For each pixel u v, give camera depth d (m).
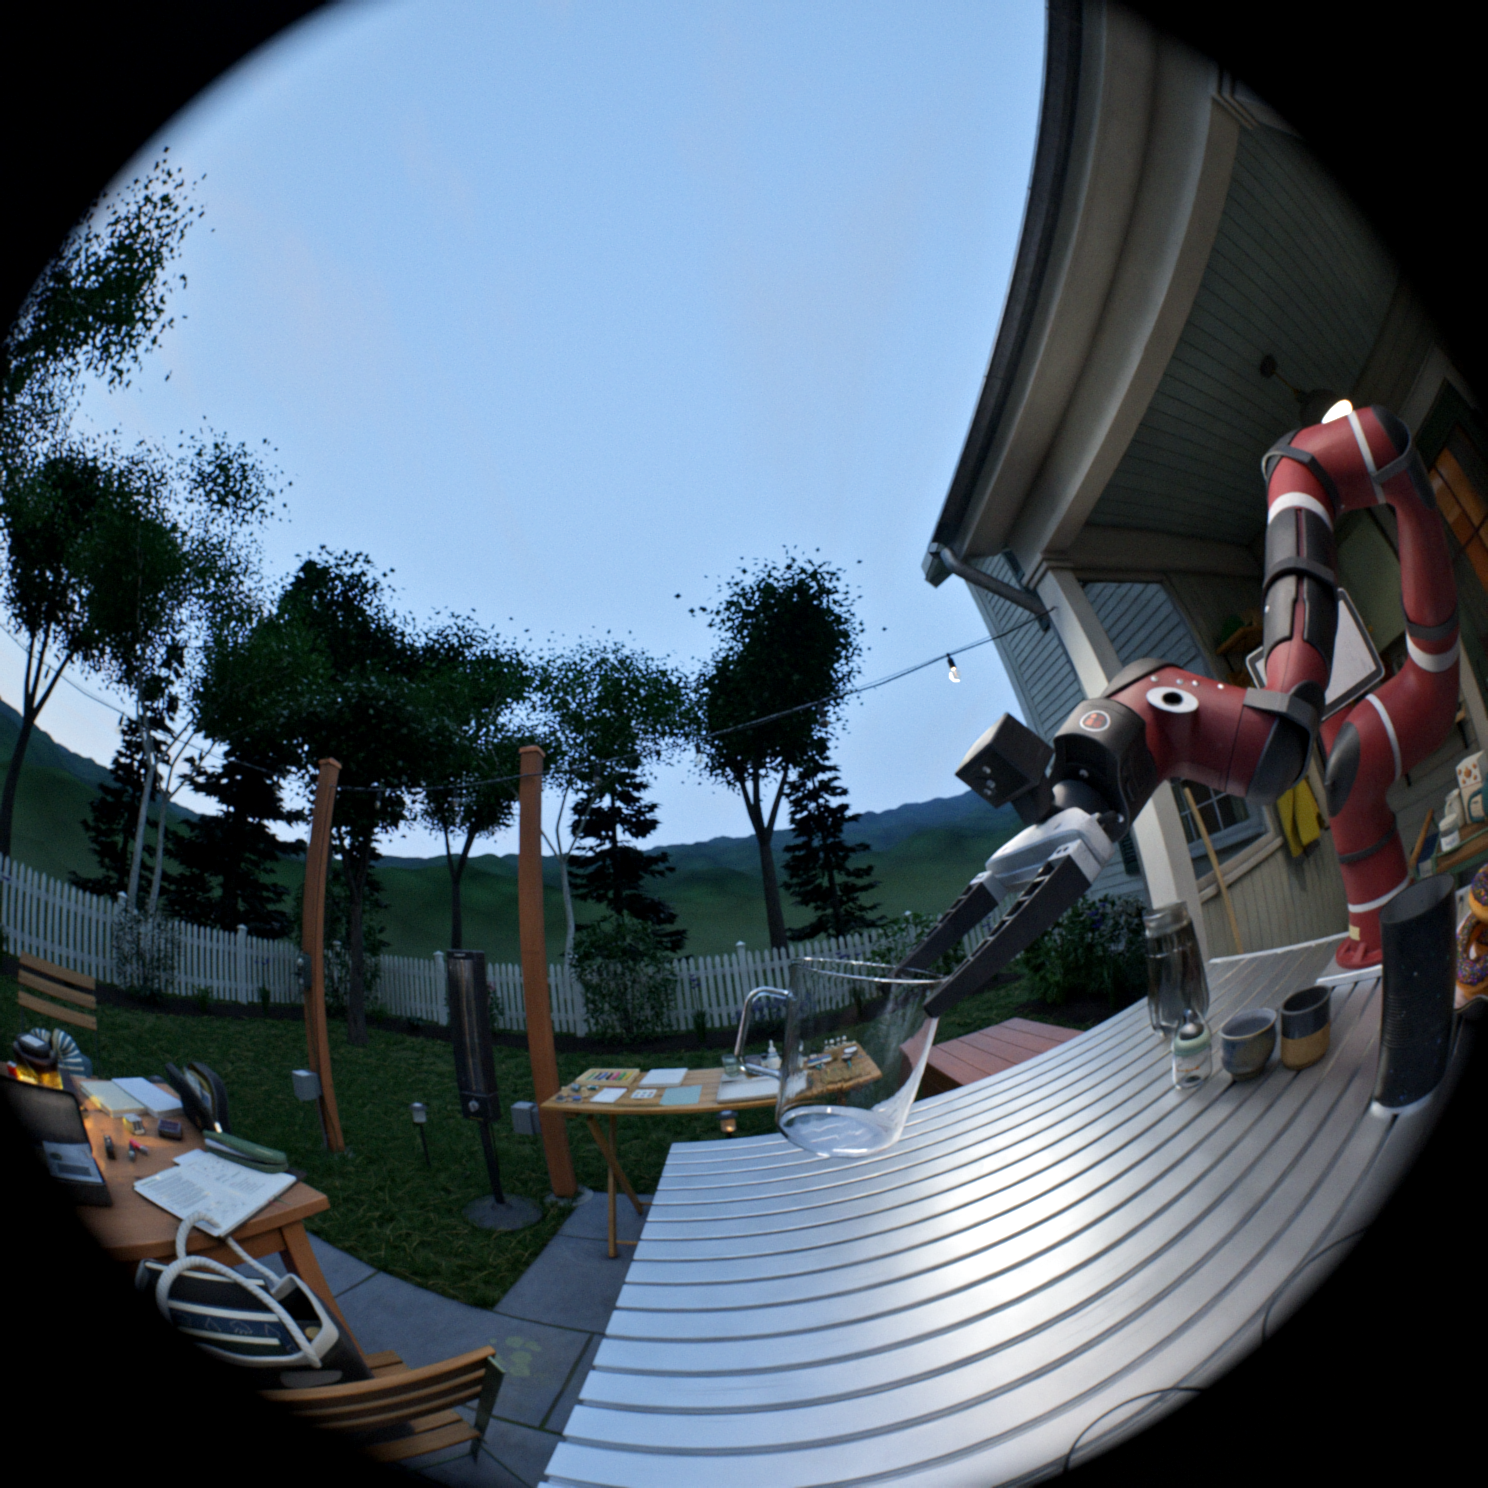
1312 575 0.167
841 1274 0.230
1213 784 0.237
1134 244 0.467
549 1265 0.800
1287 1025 0.186
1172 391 0.889
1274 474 0.223
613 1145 1.296
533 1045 1.659
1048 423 1.138
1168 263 0.411
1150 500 1.385
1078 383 0.971
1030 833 0.291
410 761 5.074
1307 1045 0.143
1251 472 1.088
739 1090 1.284
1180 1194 0.129
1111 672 1.240
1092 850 0.213
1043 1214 0.219
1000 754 0.277
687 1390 0.088
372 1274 0.439
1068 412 1.072
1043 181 0.464
